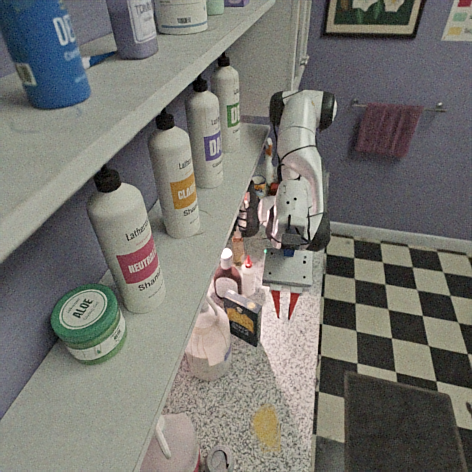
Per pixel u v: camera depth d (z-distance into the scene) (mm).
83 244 579
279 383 1050
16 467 410
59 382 489
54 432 439
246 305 1041
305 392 1027
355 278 2557
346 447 1710
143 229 482
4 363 450
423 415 1809
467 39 1863
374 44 1994
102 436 433
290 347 1142
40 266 489
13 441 432
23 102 320
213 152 798
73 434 436
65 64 287
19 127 275
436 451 1683
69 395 474
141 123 311
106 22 558
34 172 218
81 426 443
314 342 1153
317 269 1406
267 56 1072
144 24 407
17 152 241
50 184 212
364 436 1742
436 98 2090
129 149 681
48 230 495
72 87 299
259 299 1298
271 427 956
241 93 1170
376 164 2466
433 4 1807
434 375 1978
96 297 500
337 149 2471
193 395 1031
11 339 456
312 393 1024
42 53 273
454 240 2689
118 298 602
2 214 184
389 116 2143
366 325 2246
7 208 188
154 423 450
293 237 683
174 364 504
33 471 407
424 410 1829
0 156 237
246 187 872
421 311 2315
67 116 289
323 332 2216
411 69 2026
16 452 423
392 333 2195
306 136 879
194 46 472
